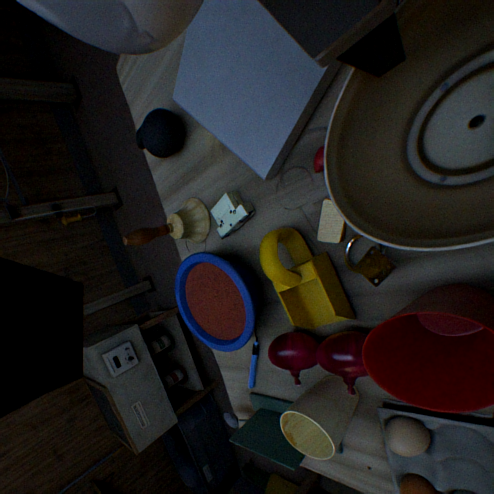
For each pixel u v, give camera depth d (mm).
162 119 396
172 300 2165
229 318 445
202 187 453
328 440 381
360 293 341
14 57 1862
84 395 2172
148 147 424
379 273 290
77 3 68
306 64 264
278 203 369
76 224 2121
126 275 2381
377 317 338
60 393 2062
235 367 598
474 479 326
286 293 379
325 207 315
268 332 483
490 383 211
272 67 286
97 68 1666
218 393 2254
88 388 2007
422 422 329
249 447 476
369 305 339
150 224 1948
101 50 1577
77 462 2144
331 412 351
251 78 305
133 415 1723
